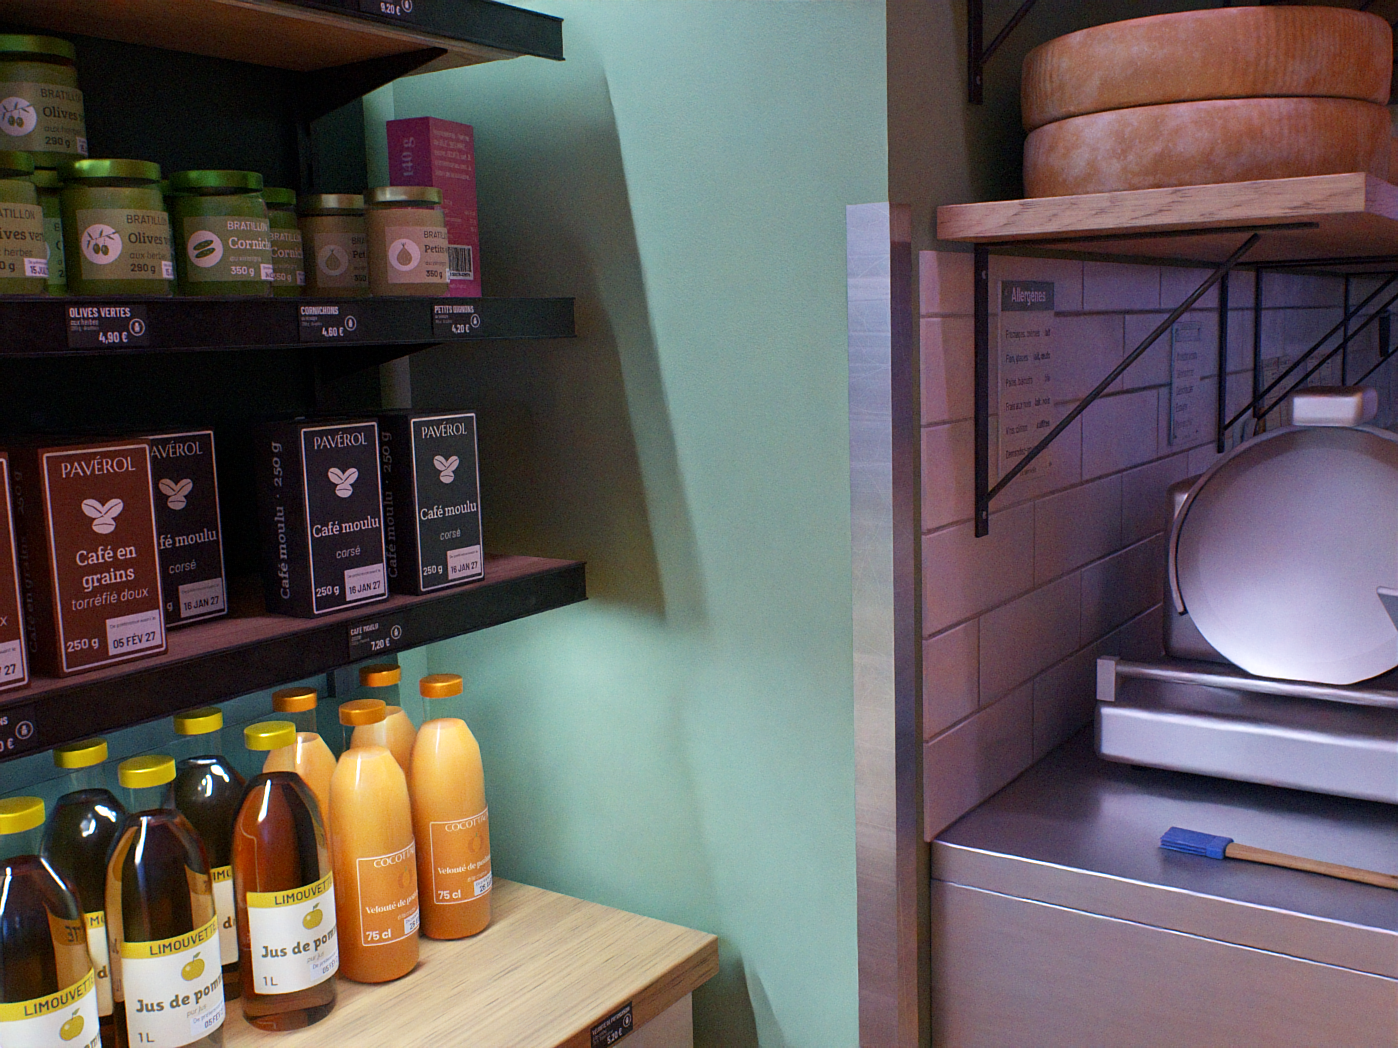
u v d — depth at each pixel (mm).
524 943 1371
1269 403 2372
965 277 1329
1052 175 1256
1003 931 1311
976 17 1317
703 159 1302
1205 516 1589
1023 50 1431
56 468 947
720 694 1374
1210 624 1551
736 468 1328
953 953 1345
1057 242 1293
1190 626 1642
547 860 1539
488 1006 1245
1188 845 1291
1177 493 1632
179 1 1086
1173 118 1166
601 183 1373
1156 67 1170
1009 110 1410
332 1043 1188
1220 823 1362
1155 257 1840
